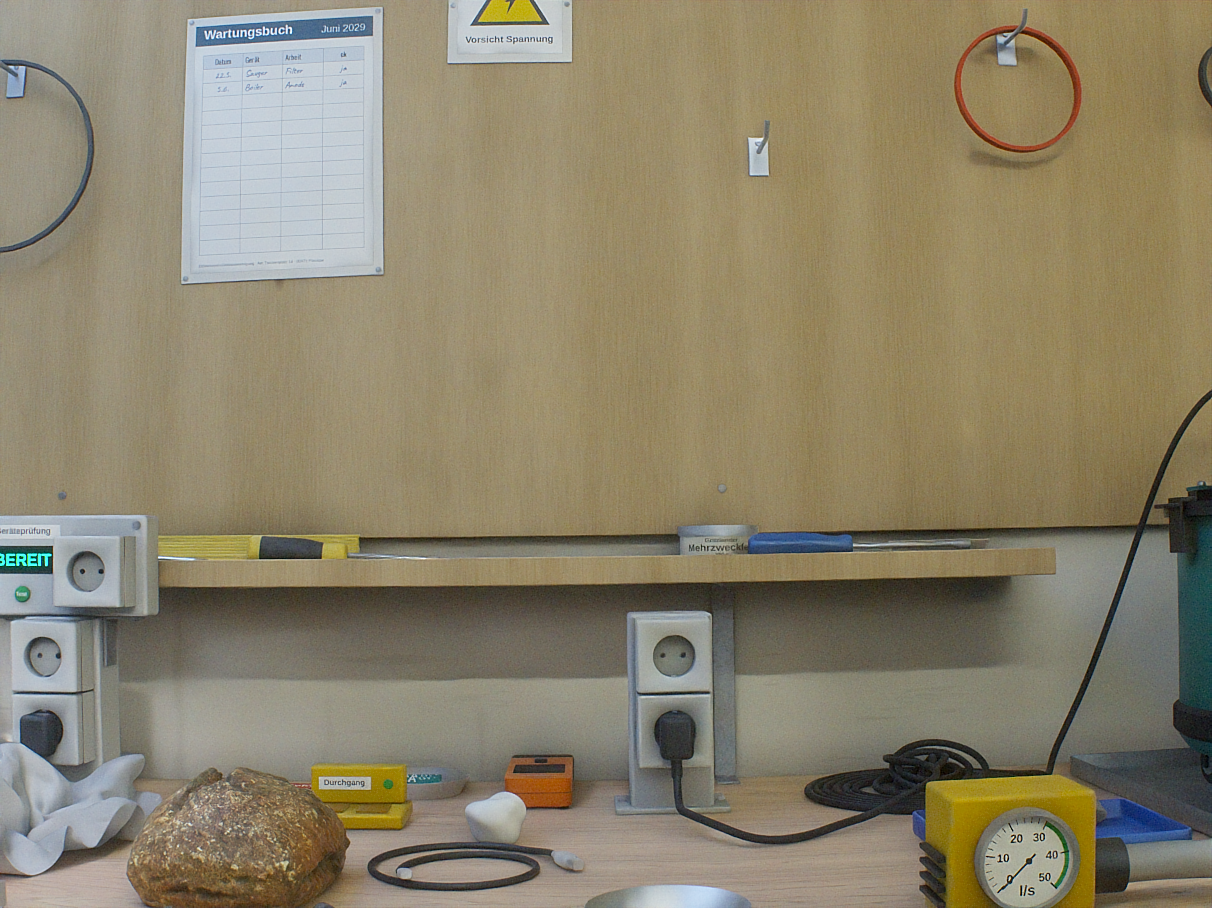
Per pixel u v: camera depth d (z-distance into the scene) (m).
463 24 1.525
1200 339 1.522
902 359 1.511
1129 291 1.524
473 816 1.137
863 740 1.498
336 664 1.490
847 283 1.516
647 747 1.246
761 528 1.494
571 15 1.529
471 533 1.486
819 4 1.539
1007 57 1.537
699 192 1.519
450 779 1.445
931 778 1.277
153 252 1.500
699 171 1.521
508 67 1.525
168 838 0.911
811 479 1.499
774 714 1.498
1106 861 0.863
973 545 1.409
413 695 1.490
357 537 1.446
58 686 1.236
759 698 1.499
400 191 1.511
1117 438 1.511
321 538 1.442
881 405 1.507
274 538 1.371
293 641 1.491
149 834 0.920
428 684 1.491
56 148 1.506
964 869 0.844
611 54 1.529
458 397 1.497
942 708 1.503
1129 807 1.149
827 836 1.159
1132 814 1.141
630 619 1.303
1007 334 1.517
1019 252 1.524
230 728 1.482
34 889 0.951
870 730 1.499
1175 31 1.549
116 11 1.519
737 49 1.533
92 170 1.505
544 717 1.492
